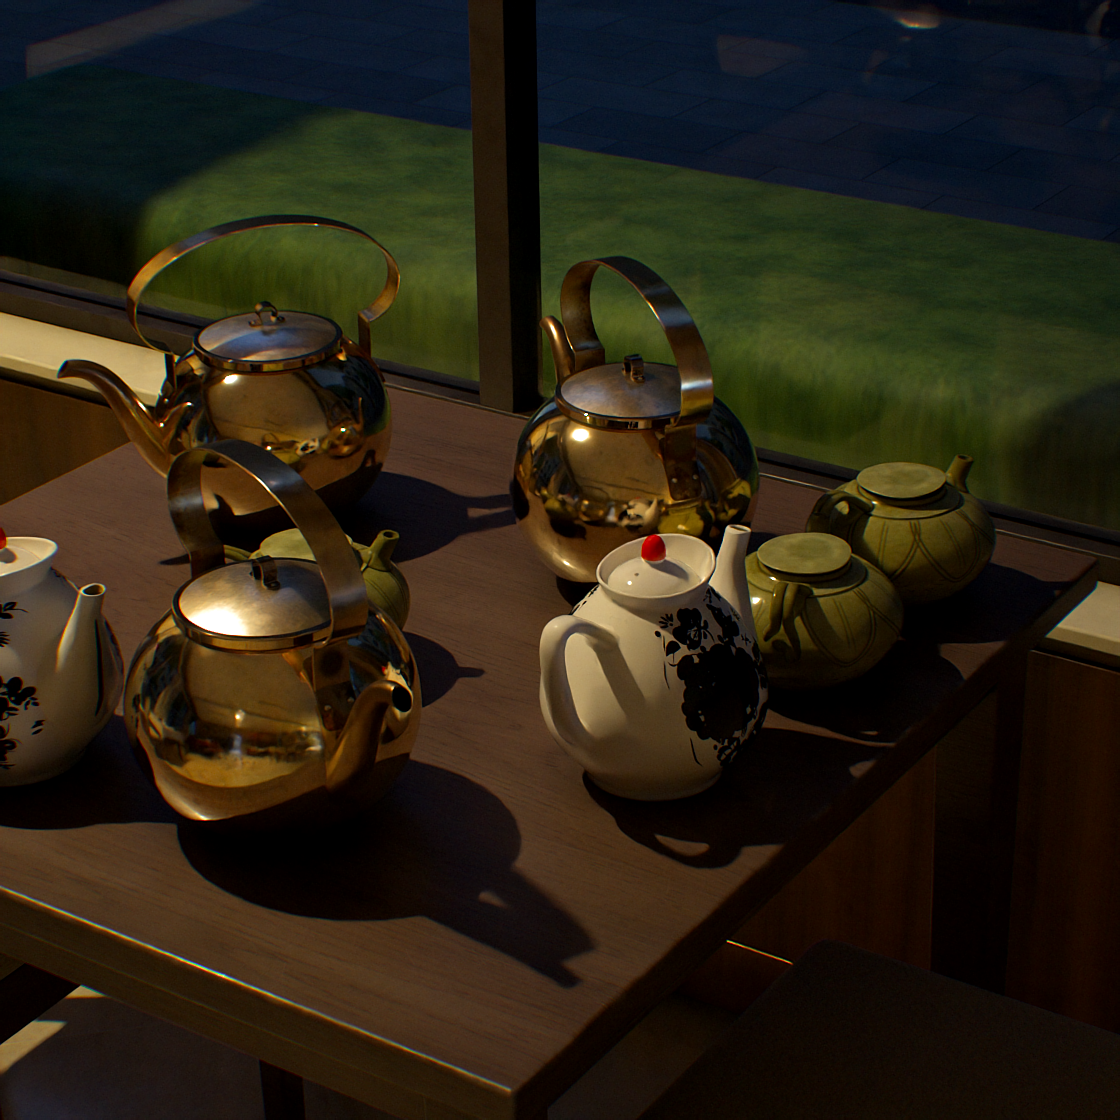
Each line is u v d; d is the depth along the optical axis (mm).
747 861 1739
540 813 1799
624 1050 2807
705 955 1808
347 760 1674
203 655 1697
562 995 1604
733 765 1854
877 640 1903
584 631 1736
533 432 2060
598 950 1648
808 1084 1995
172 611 1728
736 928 1841
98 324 3172
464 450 2374
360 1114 2714
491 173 2755
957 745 2185
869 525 2021
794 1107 1970
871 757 1861
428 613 2078
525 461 2053
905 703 1932
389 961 1640
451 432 2412
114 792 1834
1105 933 2553
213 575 1760
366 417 2165
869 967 2134
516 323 2824
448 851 1756
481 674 1984
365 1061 1579
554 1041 1562
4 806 1819
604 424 2015
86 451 3118
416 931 1670
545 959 1640
